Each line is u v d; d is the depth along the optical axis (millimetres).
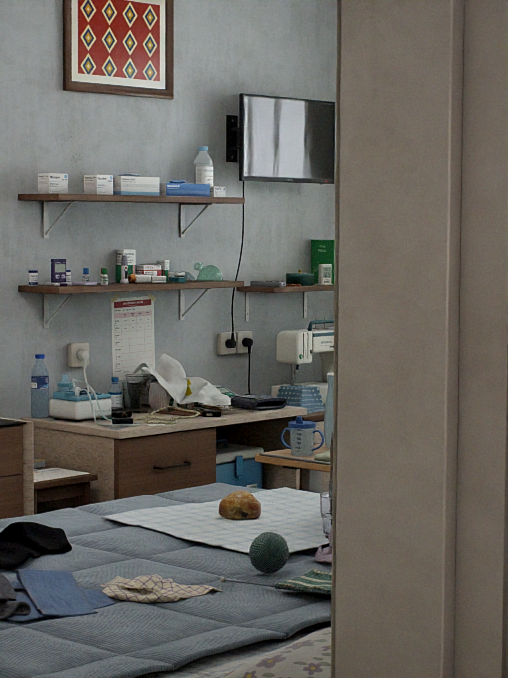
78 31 5480
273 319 6322
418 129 1198
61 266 5325
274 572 3207
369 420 1244
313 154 6269
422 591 1217
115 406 5550
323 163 6317
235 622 2835
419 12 1191
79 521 3727
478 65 1176
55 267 5309
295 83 6343
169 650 2599
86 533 3635
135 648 2656
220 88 6028
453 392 1199
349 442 1259
